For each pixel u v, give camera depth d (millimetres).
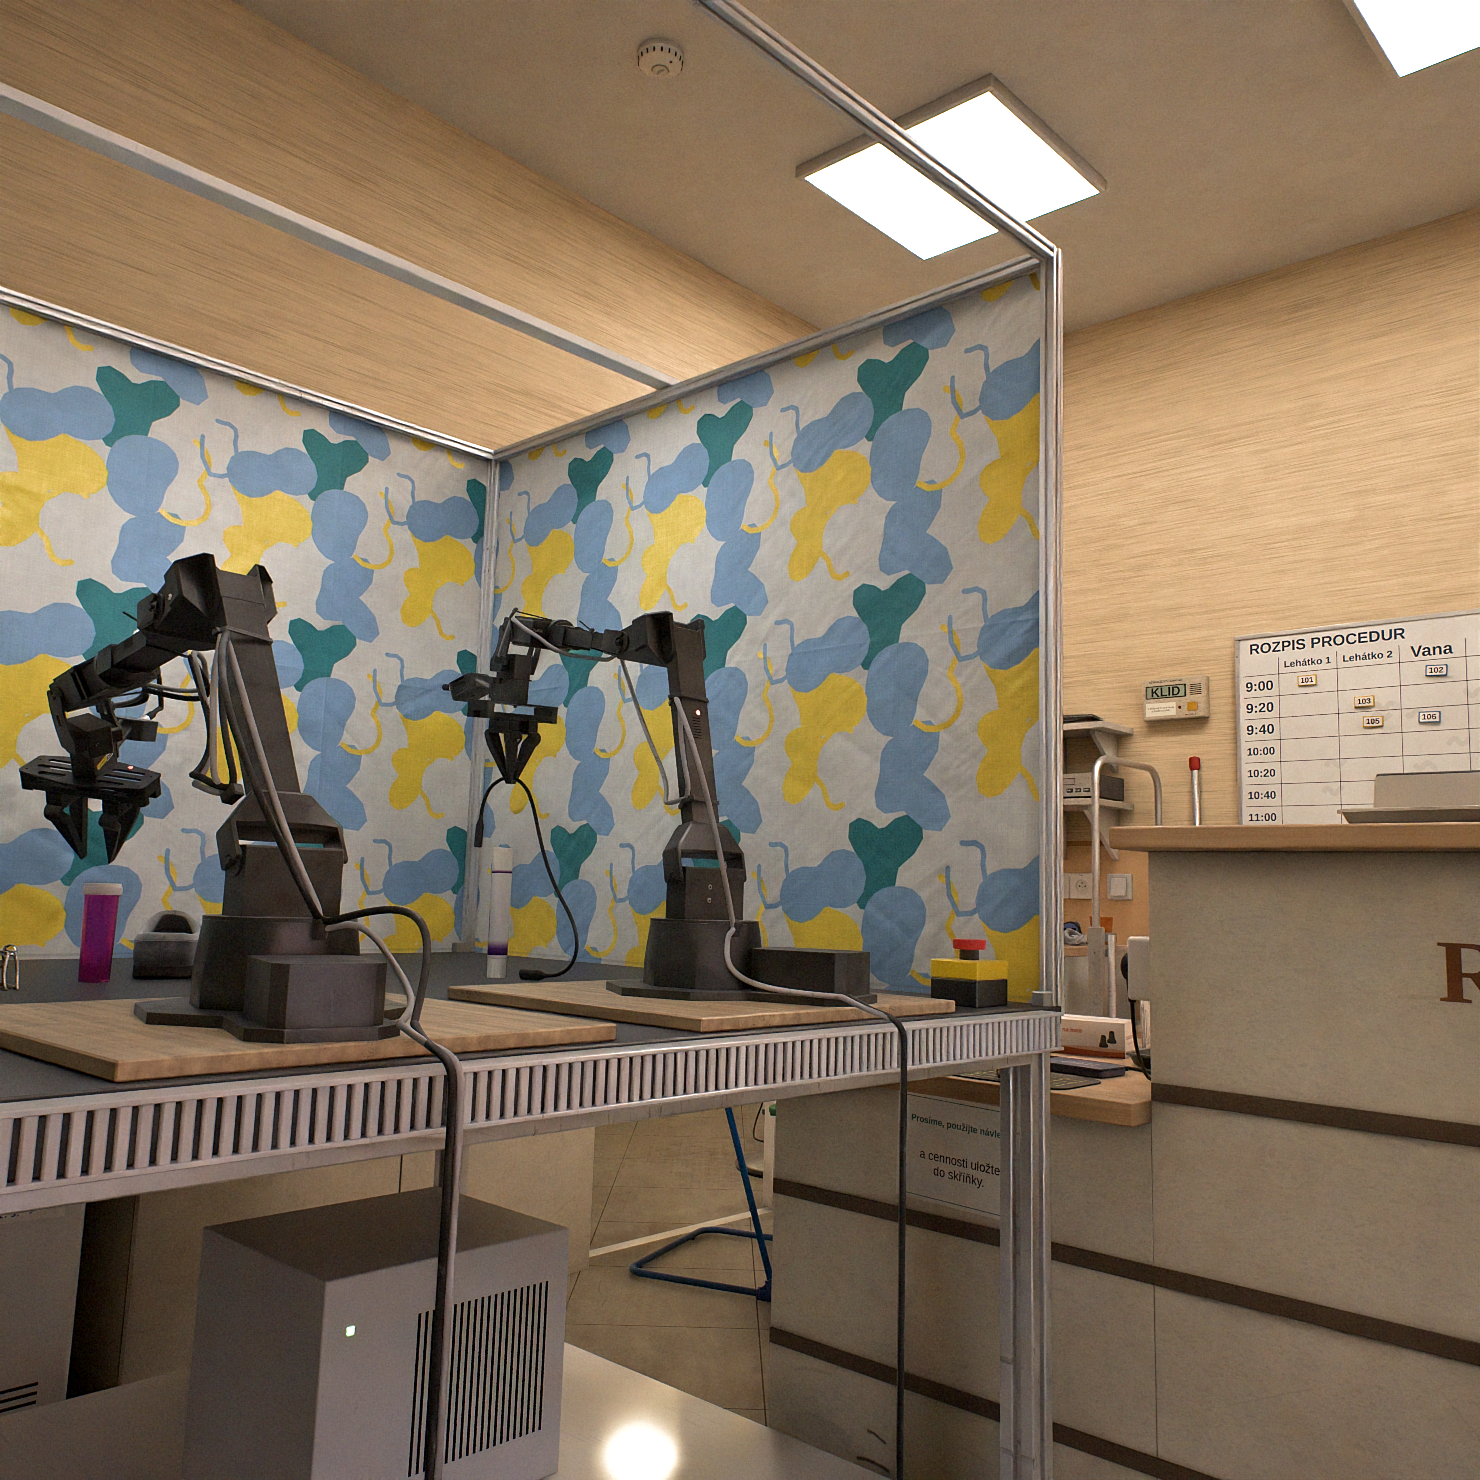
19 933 1889
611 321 3645
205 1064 819
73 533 1979
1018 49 2925
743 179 3479
